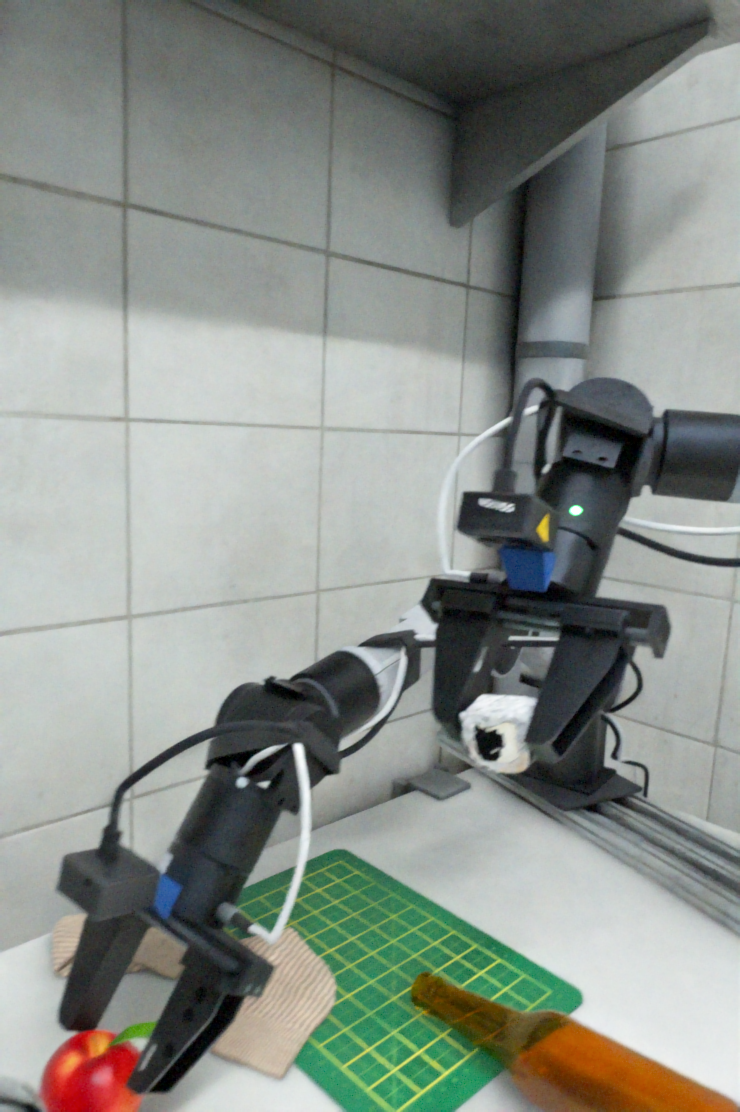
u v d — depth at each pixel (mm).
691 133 1038
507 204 1127
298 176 886
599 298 1154
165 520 838
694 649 1092
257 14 824
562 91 919
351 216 944
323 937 700
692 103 1034
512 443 446
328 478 980
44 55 693
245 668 938
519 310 1144
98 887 447
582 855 862
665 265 1078
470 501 433
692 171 1041
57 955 646
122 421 792
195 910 504
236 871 524
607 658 438
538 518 422
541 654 845
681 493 527
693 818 959
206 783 539
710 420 513
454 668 477
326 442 970
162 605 851
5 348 707
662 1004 638
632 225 1107
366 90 932
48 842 804
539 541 426
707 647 1079
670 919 753
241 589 917
